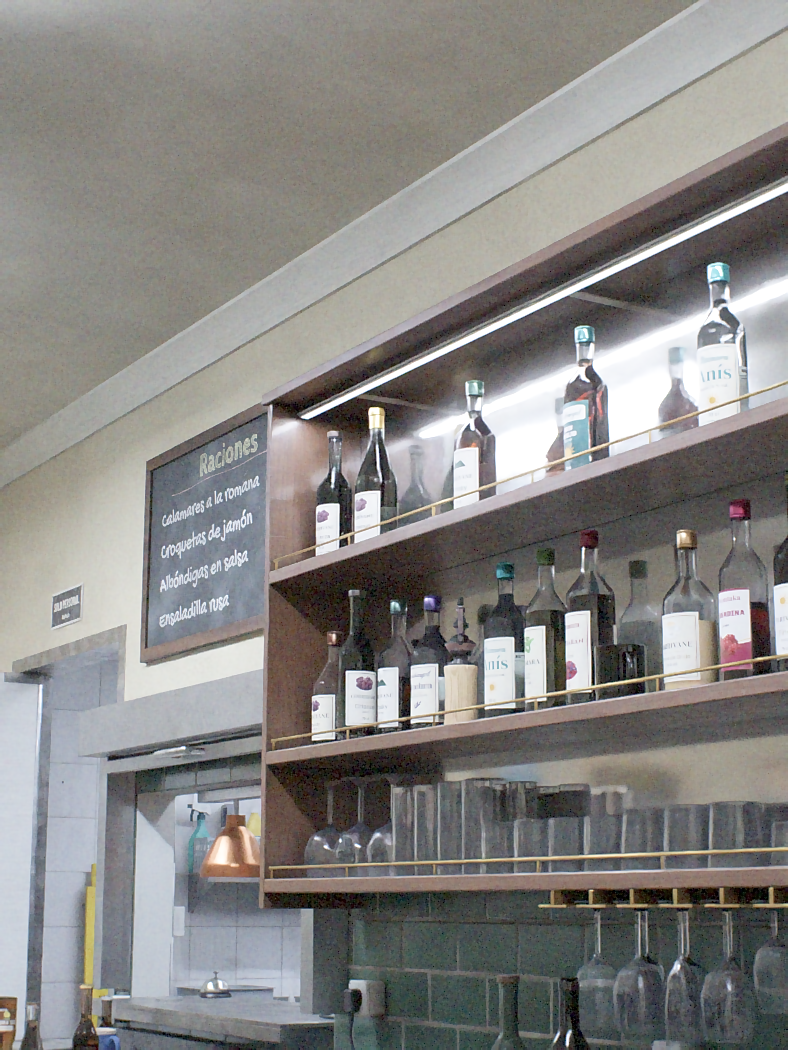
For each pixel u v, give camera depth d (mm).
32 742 5623
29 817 5572
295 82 3235
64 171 3629
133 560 4957
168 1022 4120
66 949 6411
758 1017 2650
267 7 2960
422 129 3433
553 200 3372
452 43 3086
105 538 5160
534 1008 3131
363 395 3679
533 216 3425
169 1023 4115
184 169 3621
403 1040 3487
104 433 5264
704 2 2921
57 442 5546
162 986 4691
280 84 3243
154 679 4737
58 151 3531
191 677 4536
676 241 2786
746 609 2578
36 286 4310
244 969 6771
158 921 4719
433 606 3343
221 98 3299
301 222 3906
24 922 5500
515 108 3341
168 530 4735
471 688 3145
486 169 3522
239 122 3402
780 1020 2610
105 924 4695
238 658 4314
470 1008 3301
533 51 3115
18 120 3388
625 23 3013
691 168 3023
